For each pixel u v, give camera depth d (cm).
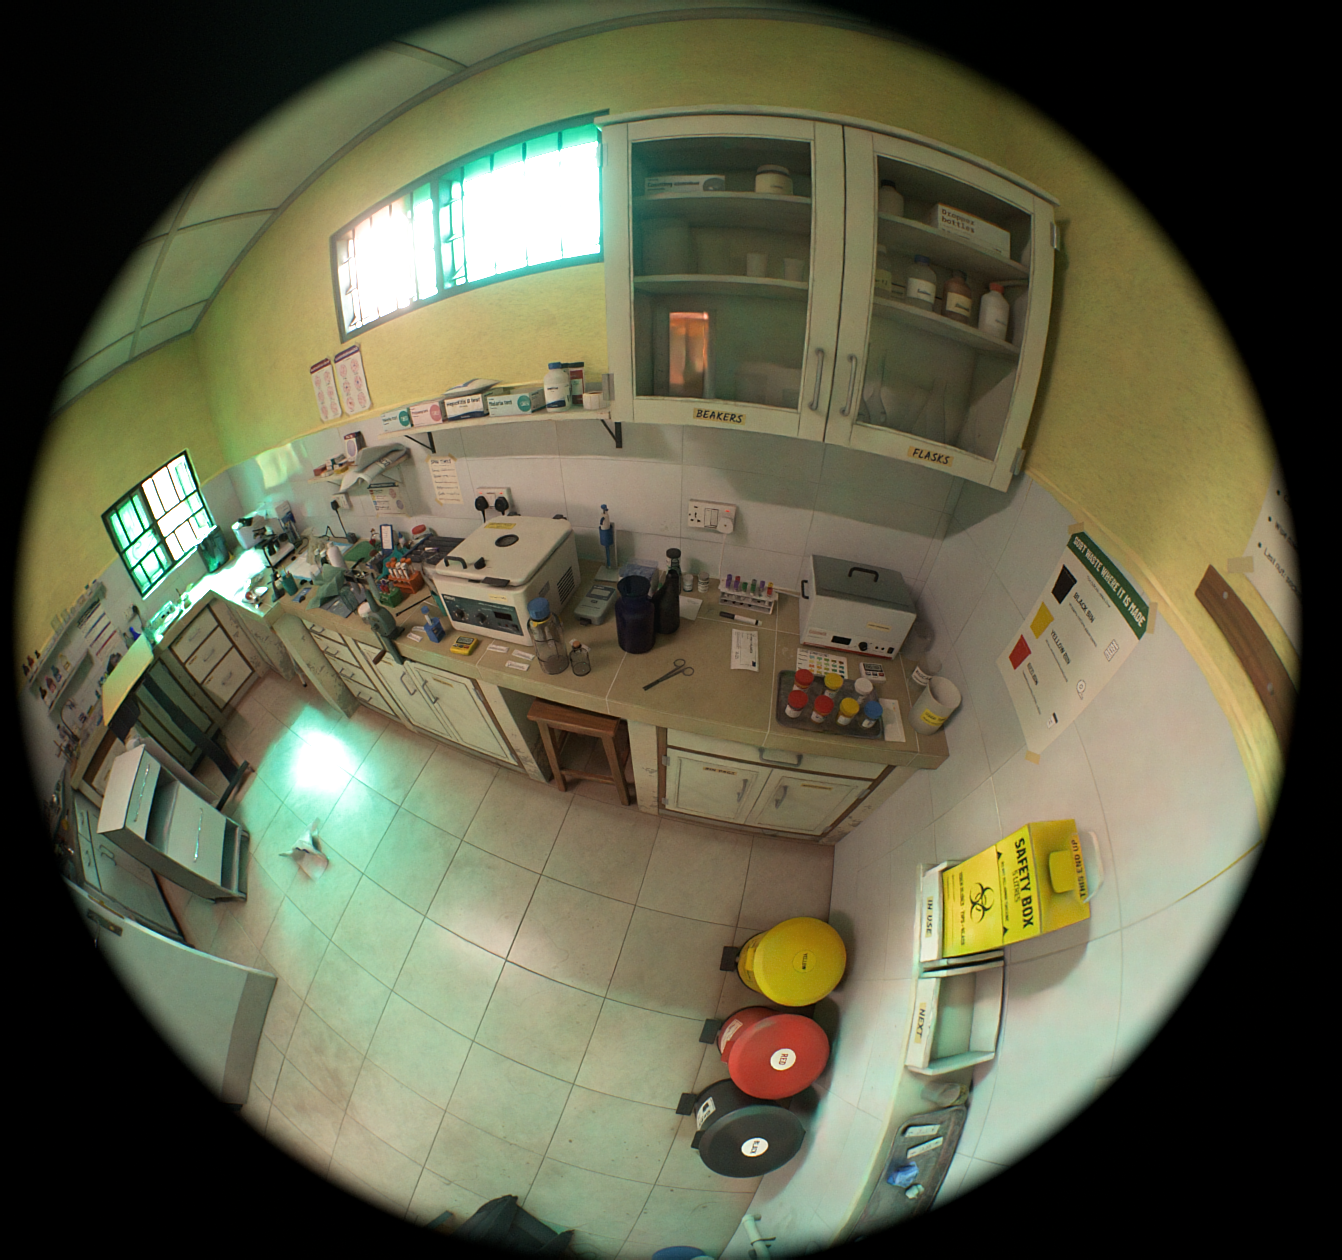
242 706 181.2
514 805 157.2
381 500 148.6
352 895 112.4
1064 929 23.0
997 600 68.2
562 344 92.2
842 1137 28.4
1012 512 62.4
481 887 127.3
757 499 110.3
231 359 100.6
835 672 99.9
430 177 51.5
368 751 170.9
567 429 109.9
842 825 125.0
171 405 92.2
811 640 104.7
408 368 103.7
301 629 147.6
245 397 119.9
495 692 120.8
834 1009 76.9
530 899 126.1
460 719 146.8
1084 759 33.6
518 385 102.1
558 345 92.6
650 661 104.4
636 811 157.3
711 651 106.9
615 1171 37.2
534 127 41.1
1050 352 38.7
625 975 104.8
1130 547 28.2
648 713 94.9
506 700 124.3
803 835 139.0
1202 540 12.9
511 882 130.6
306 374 108.1
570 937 115.4
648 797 144.1
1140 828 17.7
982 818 56.8
